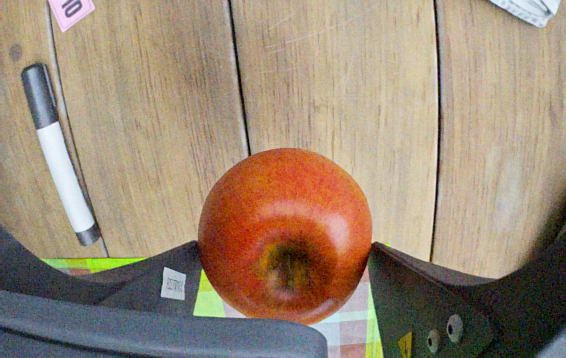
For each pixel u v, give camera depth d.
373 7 0.199
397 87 0.218
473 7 0.193
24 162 0.250
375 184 0.244
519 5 0.172
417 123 0.226
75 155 0.247
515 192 0.241
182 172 0.247
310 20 0.205
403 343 0.103
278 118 0.230
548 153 0.227
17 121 0.236
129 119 0.234
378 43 0.208
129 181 0.252
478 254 0.263
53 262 0.286
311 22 0.205
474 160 0.233
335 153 0.237
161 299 0.103
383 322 0.125
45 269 0.052
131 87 0.225
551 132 0.220
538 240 0.256
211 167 0.245
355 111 0.226
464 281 0.079
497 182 0.239
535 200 0.242
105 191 0.256
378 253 0.134
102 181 0.253
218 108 0.229
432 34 0.203
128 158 0.245
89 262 0.282
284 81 0.220
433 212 0.251
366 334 0.297
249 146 0.250
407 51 0.208
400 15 0.200
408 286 0.102
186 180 0.249
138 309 0.087
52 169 0.232
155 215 0.261
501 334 0.055
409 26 0.202
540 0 0.163
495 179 0.238
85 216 0.251
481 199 0.244
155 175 0.249
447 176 0.239
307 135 0.233
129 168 0.248
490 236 0.256
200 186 0.251
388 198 0.248
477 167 0.235
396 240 0.260
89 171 0.250
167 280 0.107
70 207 0.244
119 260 0.279
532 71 0.205
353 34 0.207
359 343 0.302
